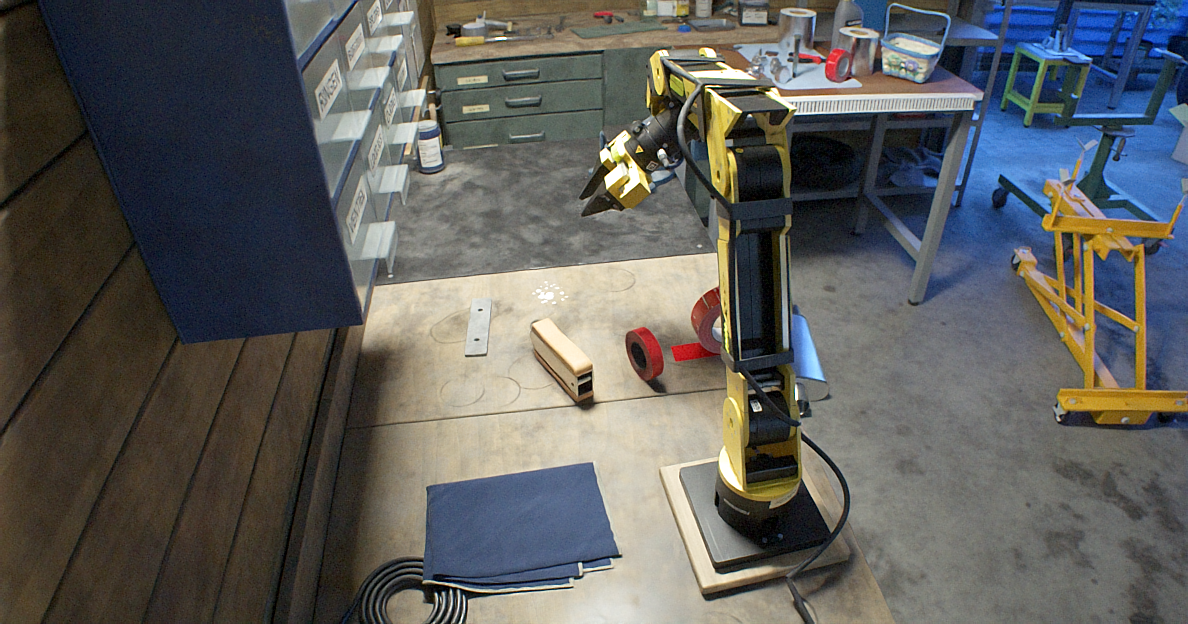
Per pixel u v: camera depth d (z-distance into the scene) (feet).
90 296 1.413
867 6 8.802
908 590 5.426
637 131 2.924
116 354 1.502
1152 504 5.864
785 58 7.548
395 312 3.862
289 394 2.679
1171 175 11.592
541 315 3.793
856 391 7.349
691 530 2.599
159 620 1.523
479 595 2.463
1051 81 13.360
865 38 6.789
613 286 3.987
